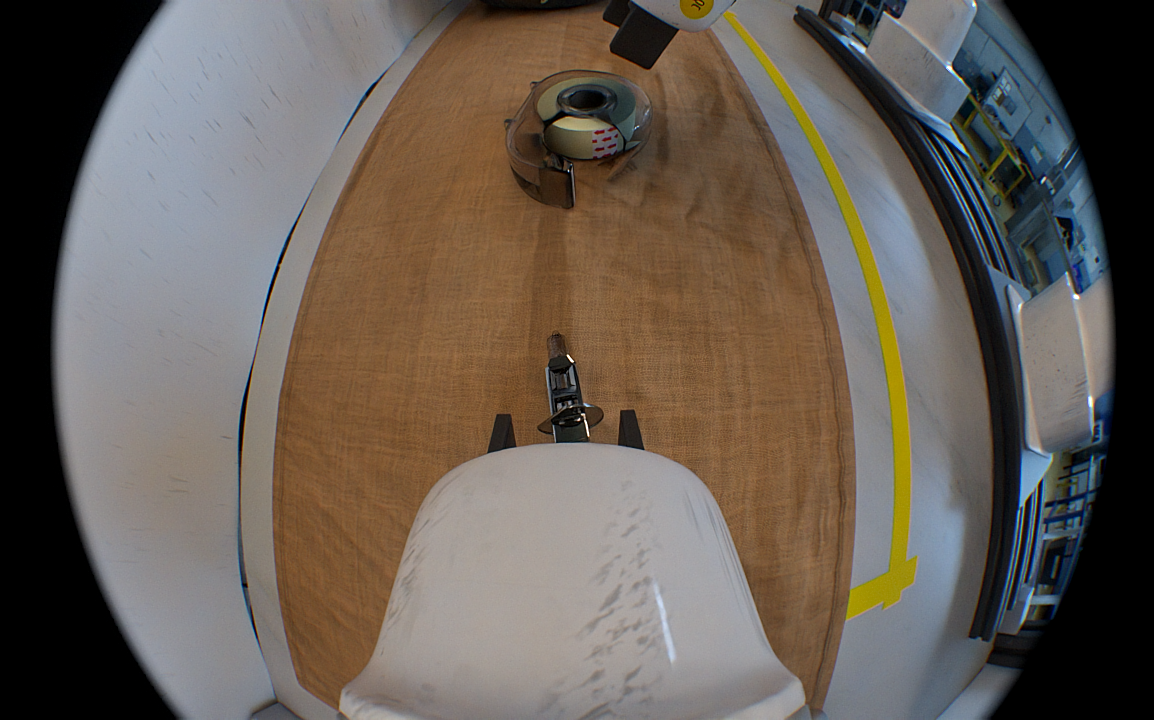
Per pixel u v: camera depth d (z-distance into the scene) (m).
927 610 0.079
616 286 0.144
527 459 0.060
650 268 0.146
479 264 0.151
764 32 0.246
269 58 0.094
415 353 0.139
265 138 0.123
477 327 0.141
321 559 0.110
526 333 0.139
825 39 0.239
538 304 0.143
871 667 0.077
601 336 0.138
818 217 0.156
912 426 0.117
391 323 0.144
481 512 0.050
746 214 0.155
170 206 0.062
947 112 0.144
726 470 0.119
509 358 0.136
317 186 0.185
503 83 0.201
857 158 0.175
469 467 0.063
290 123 0.141
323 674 0.087
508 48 0.223
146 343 0.056
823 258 0.147
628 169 0.161
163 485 0.057
